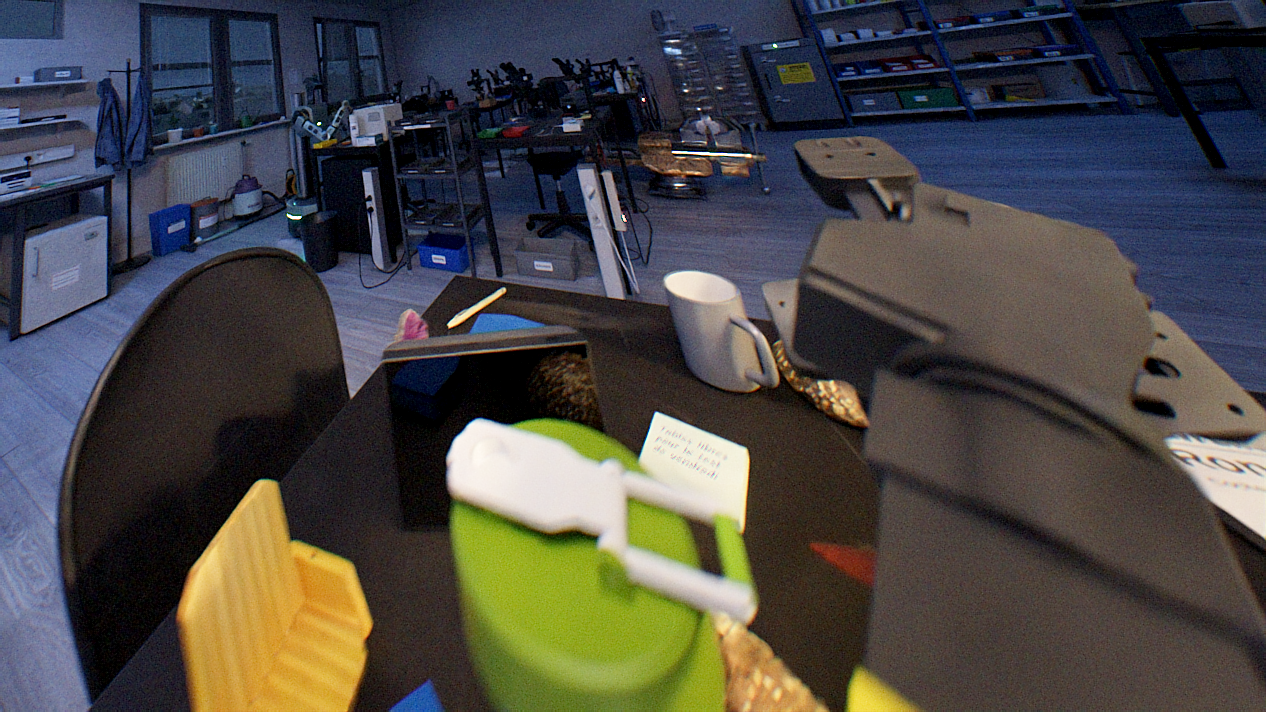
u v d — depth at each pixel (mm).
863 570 285
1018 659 71
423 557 334
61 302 2456
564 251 2226
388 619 298
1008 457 93
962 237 148
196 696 245
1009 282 129
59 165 3190
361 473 415
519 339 383
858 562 289
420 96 5993
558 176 2600
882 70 3927
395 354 388
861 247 147
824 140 283
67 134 3279
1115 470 88
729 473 354
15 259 2378
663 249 2196
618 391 466
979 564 82
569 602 142
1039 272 132
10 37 3183
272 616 291
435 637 285
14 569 1066
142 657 298
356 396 520
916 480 95
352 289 2284
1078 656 70
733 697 215
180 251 3376
